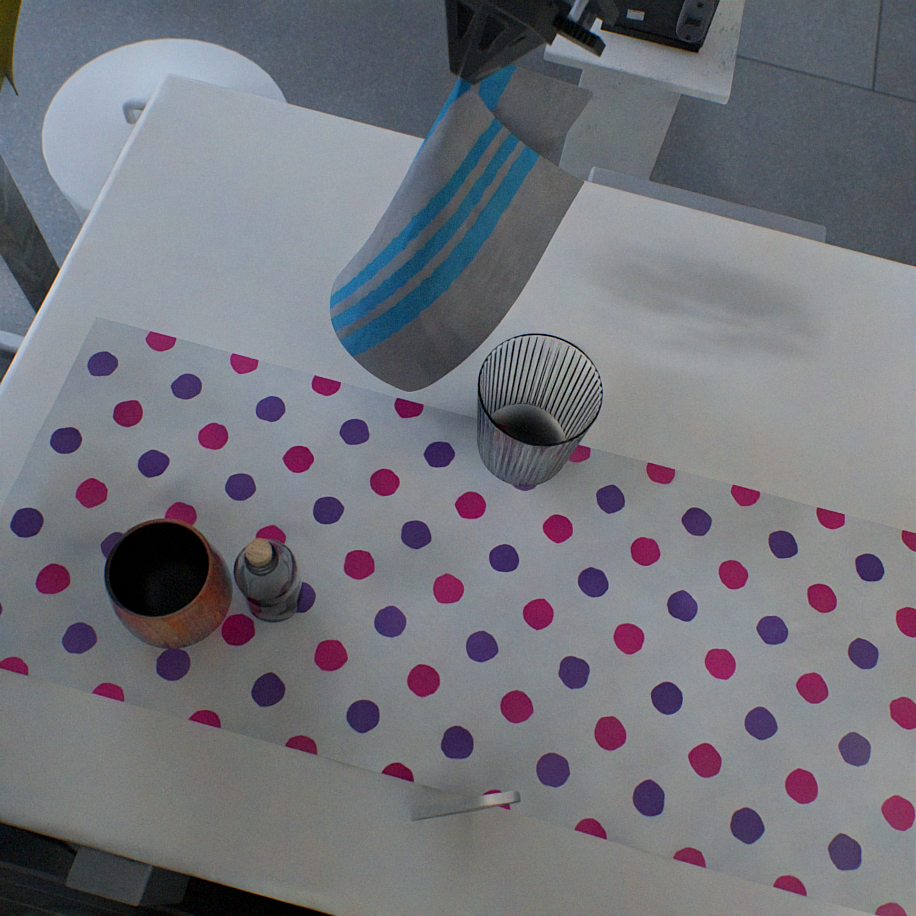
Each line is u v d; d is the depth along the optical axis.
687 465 0.741
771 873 0.626
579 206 0.832
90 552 0.672
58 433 0.704
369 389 0.743
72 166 1.300
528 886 0.611
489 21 0.500
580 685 0.664
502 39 0.497
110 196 0.794
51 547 0.671
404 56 2.032
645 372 0.771
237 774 0.623
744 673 0.678
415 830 0.618
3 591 0.656
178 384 0.730
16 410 0.711
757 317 0.802
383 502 0.706
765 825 0.638
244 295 0.767
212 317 0.757
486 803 0.565
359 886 0.602
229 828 0.609
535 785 0.635
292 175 0.819
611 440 0.744
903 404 0.780
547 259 0.807
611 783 0.640
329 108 1.957
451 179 0.565
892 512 0.740
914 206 1.988
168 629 0.594
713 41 0.922
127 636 0.651
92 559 0.670
